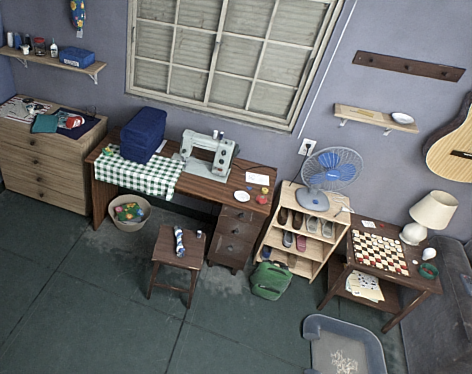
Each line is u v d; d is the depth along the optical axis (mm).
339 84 2009
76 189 2794
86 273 2617
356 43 1859
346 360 2185
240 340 2293
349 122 2113
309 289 2613
